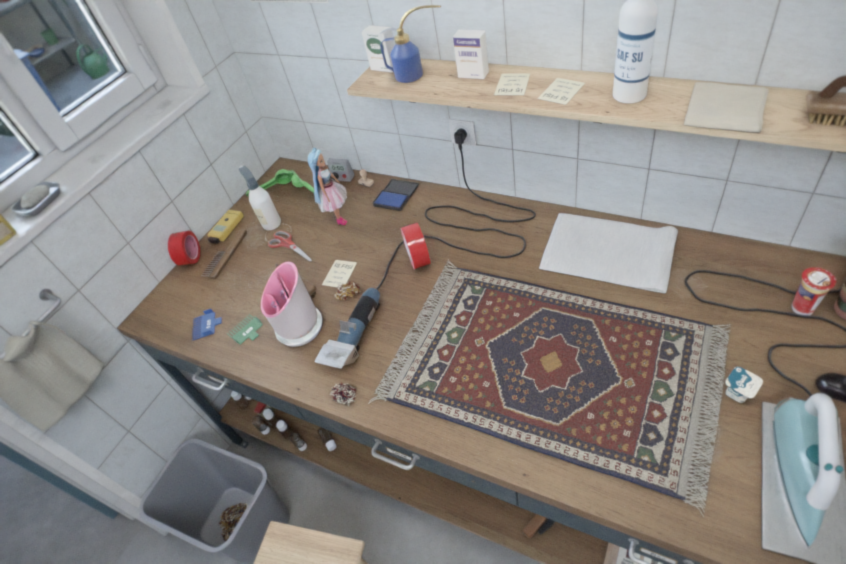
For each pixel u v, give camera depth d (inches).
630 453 45.31
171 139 66.63
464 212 69.04
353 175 77.76
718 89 46.92
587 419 47.91
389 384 54.11
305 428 80.57
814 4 40.95
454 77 56.13
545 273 60.25
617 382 49.77
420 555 73.82
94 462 67.18
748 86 46.82
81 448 65.10
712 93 46.74
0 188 56.15
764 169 52.42
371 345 57.64
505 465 46.82
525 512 67.66
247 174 67.05
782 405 43.77
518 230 65.36
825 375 46.09
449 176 71.99
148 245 67.22
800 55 43.92
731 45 45.67
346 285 62.71
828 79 44.28
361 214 72.11
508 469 46.54
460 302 59.00
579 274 59.14
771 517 40.32
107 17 60.74
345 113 71.66
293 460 86.21
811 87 45.30
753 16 43.37
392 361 55.62
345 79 67.30
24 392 53.65
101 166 59.48
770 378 47.95
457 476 51.70
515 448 47.67
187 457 76.63
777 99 45.19
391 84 57.32
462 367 53.57
